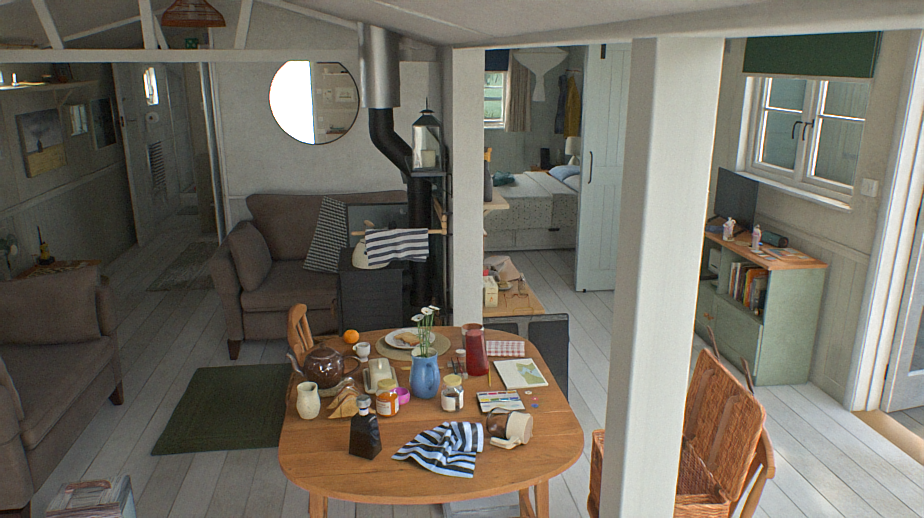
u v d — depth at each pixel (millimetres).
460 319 3060
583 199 5271
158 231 7414
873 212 3451
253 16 4649
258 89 4791
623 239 982
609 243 5416
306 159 4976
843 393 3709
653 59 854
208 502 2919
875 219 3439
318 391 2297
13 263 4611
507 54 8426
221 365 4208
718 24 660
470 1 1174
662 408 998
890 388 3591
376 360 2404
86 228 5805
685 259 933
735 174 4398
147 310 5117
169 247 6795
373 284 3434
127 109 6563
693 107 871
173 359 4292
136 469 3152
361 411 1904
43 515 2837
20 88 4379
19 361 3241
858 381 3601
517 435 1971
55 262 4837
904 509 2870
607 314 5030
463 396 2281
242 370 4127
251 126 4858
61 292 3369
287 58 3402
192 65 6851
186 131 9074
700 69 858
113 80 6567
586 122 5096
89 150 5944
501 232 6538
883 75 3348
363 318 3484
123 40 6022
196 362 4249
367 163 5043
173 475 3106
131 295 5437
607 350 4417
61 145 5354
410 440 2022
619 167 5234
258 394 3833
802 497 2948
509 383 2351
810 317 3841
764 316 3807
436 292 3628
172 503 2912
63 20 4207
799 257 3824
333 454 1951
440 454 1887
